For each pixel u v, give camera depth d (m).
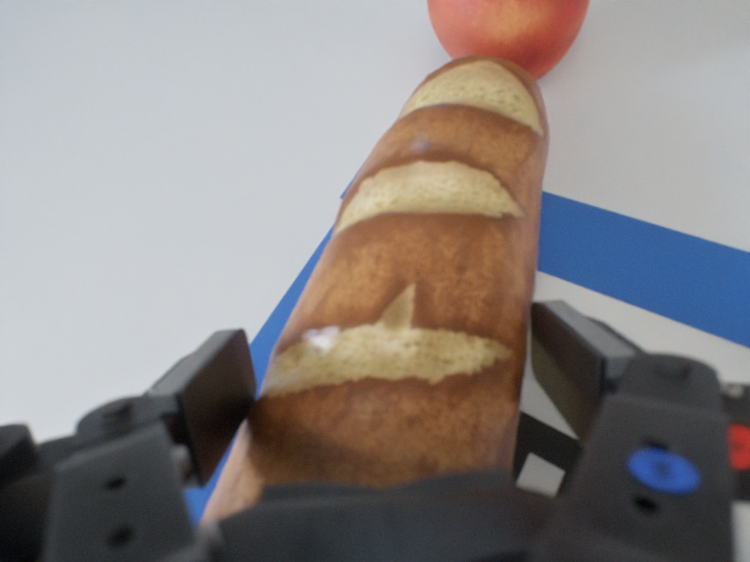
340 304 0.108
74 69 0.271
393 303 0.103
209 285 0.178
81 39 0.286
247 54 0.245
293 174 0.197
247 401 0.112
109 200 0.211
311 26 0.246
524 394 0.136
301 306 0.119
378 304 0.103
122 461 0.051
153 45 0.267
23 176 0.232
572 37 0.168
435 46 0.219
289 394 0.101
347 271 0.113
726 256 0.144
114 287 0.186
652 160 0.166
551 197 0.167
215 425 0.093
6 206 0.223
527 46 0.162
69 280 0.193
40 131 0.248
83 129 0.241
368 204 0.128
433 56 0.216
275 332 0.162
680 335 0.136
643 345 0.137
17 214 0.219
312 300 0.117
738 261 0.143
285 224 0.185
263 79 0.232
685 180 0.160
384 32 0.231
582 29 0.205
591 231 0.157
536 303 0.107
